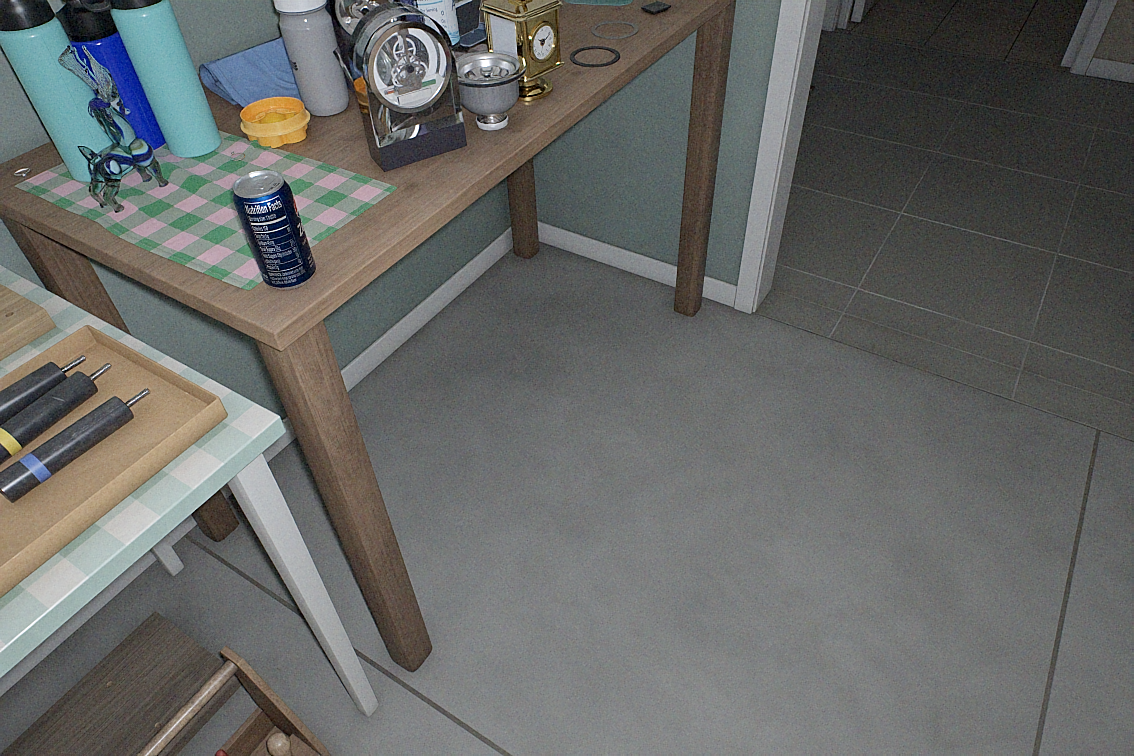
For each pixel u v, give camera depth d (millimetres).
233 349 1610
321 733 1355
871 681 1384
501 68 1106
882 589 1513
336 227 950
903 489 1683
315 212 976
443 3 1215
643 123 1951
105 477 803
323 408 940
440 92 1019
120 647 1452
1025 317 2073
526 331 2110
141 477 793
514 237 2321
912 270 2239
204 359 1556
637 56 1292
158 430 849
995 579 1520
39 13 918
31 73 945
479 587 1550
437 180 1024
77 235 960
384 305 1980
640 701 1374
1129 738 1298
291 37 1086
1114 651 1407
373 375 2007
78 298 1195
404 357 2052
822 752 1301
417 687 1408
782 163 1817
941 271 2230
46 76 951
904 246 2325
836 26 3553
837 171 2651
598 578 1555
